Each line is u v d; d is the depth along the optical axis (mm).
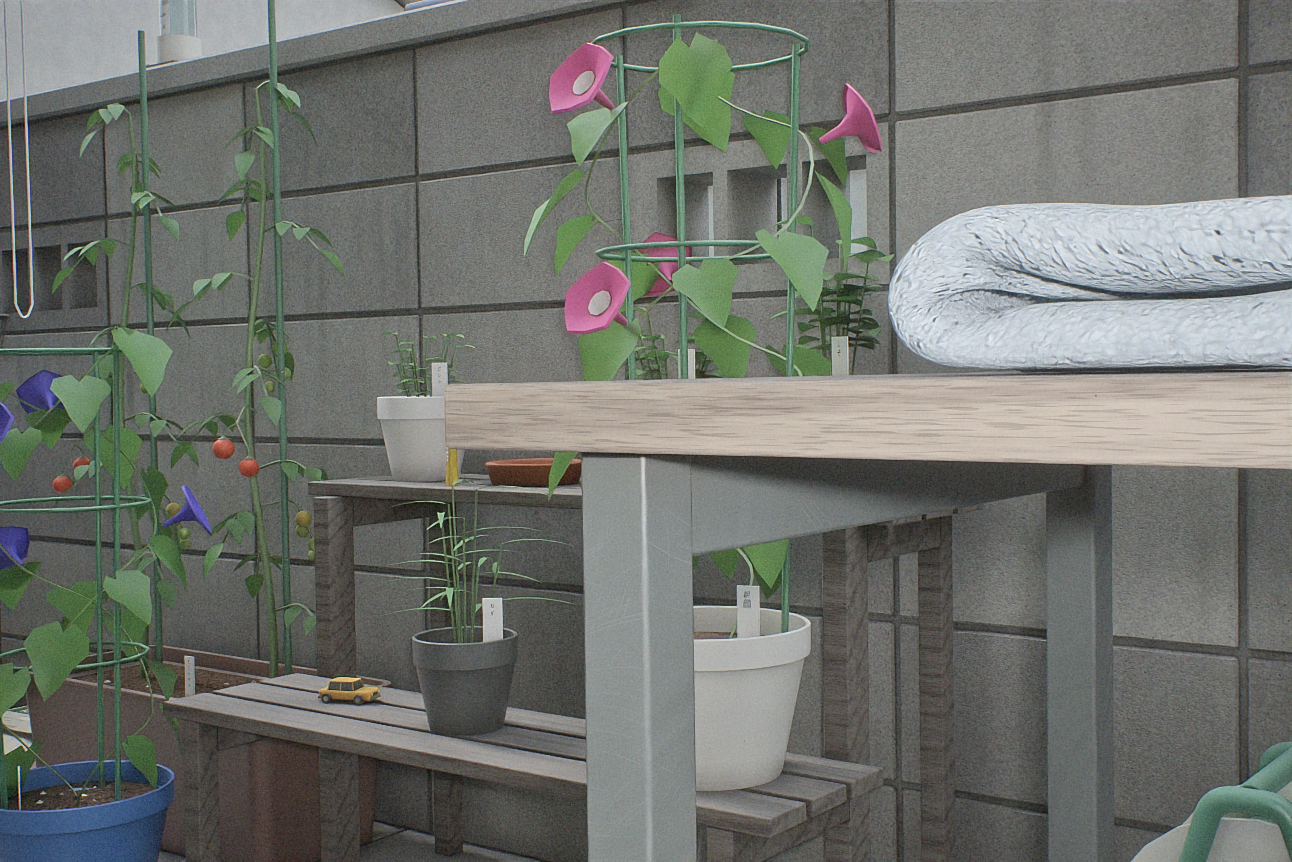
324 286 2428
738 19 1933
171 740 2234
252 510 2561
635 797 451
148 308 2456
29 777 2099
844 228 1476
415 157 2299
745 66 1599
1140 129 1631
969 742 1779
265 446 2532
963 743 1784
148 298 2455
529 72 2149
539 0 2118
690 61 1385
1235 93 1572
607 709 456
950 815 1751
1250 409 323
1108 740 745
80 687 2363
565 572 2145
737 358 1656
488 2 2176
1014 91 1714
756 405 398
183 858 2244
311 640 2481
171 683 2116
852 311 1851
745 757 1461
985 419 360
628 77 2043
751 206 2001
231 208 2561
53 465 2912
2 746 1974
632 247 1436
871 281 1834
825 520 535
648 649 447
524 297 2171
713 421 407
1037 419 352
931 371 1789
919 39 1783
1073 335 424
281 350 2265
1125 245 421
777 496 510
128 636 2104
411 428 2048
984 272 455
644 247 1431
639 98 2033
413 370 2110
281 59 2451
